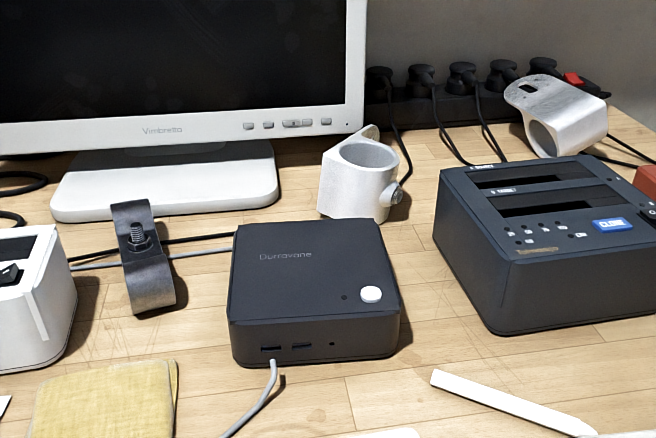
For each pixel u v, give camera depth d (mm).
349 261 399
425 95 683
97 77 514
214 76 529
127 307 422
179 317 413
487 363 375
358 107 566
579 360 377
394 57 736
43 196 562
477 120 704
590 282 379
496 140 672
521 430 331
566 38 762
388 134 688
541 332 399
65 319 388
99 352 384
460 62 697
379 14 703
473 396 344
